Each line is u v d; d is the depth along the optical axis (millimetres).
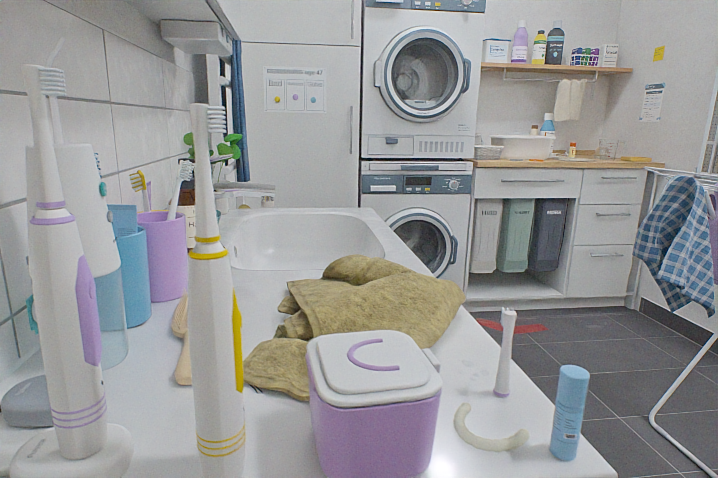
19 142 438
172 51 1024
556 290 2790
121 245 480
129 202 732
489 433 345
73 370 270
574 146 2754
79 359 271
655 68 2623
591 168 2525
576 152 3091
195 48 980
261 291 627
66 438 280
